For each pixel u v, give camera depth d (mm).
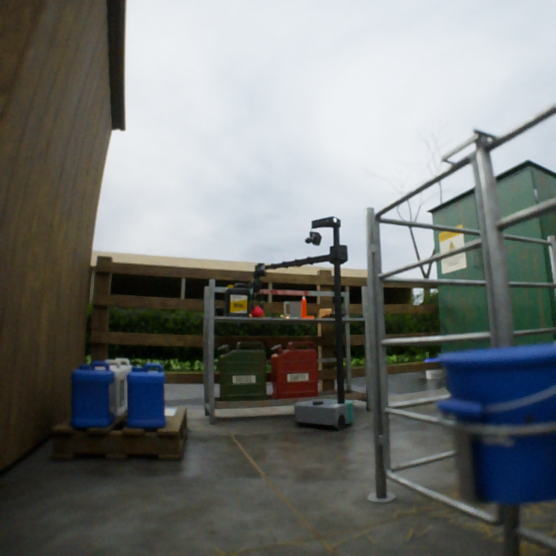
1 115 1049
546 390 484
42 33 1203
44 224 1566
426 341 1077
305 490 1301
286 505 1154
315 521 1032
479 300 3457
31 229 1395
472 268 3575
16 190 1202
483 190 912
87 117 2096
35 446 1542
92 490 1121
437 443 1906
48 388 1660
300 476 1463
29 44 1131
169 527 926
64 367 1979
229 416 2797
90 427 1496
